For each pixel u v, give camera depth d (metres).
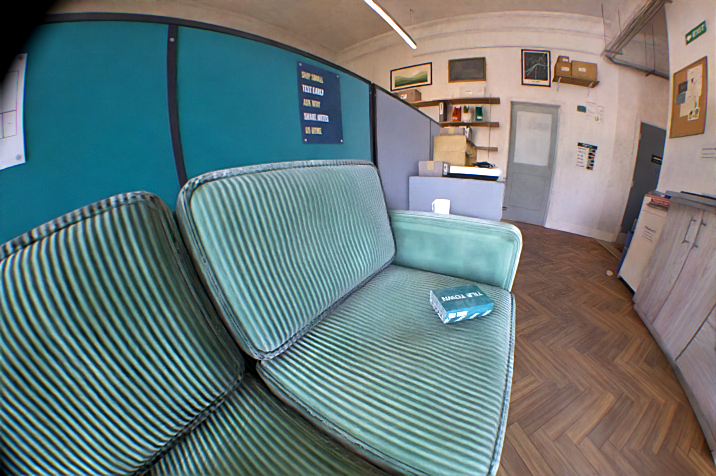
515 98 2.348
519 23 1.635
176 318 0.184
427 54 2.511
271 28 1.666
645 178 1.855
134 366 0.123
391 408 0.275
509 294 0.582
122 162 0.167
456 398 0.291
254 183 0.277
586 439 0.455
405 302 0.535
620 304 1.110
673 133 0.785
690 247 0.532
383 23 2.095
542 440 0.499
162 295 0.168
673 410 0.387
